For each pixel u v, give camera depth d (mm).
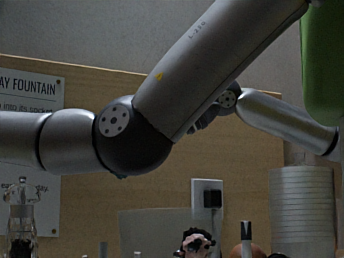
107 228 1825
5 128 1177
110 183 1850
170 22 2068
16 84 1742
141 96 1107
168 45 2052
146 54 2004
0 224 1665
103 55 1924
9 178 1695
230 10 1118
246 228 1605
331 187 1732
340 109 1267
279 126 1741
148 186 1914
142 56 1995
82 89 1845
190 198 1986
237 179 2090
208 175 2033
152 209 1911
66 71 1826
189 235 1395
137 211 1883
